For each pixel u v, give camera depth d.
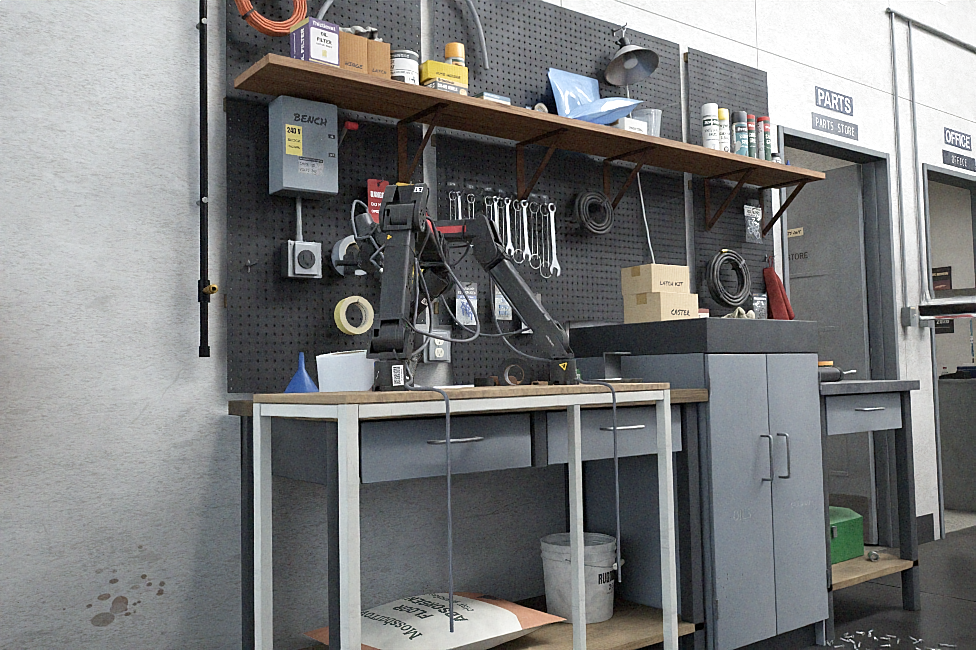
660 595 2.843
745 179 3.588
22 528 2.131
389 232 1.779
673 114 3.645
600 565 2.678
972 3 5.465
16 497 2.127
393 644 2.198
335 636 1.944
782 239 4.092
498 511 3.007
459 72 2.691
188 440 2.385
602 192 3.290
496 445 2.236
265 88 2.470
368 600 2.687
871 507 4.676
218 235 2.468
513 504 3.049
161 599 2.318
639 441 2.552
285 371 2.541
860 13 4.644
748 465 2.798
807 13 4.339
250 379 2.476
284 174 2.465
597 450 2.449
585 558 2.663
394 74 2.596
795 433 2.962
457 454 2.162
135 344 2.315
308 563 2.575
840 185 4.851
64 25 2.255
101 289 2.272
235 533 2.449
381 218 1.794
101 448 2.250
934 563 4.241
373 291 2.733
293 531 2.553
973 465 5.698
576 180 3.287
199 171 2.446
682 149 3.249
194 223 2.429
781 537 2.881
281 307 2.545
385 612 2.414
